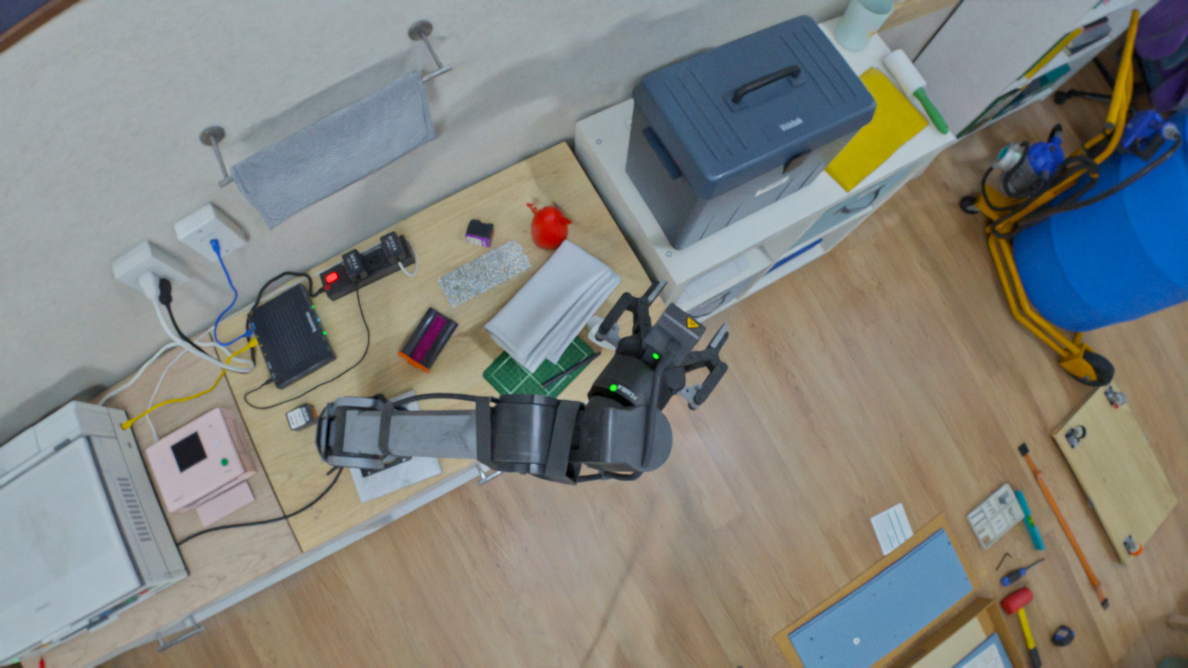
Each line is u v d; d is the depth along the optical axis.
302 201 0.833
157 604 1.039
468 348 1.184
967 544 1.870
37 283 0.764
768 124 0.925
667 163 0.970
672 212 1.092
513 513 1.818
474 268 1.204
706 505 1.855
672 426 1.899
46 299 0.806
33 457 0.914
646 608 1.781
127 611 1.030
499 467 0.560
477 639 1.734
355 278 1.144
